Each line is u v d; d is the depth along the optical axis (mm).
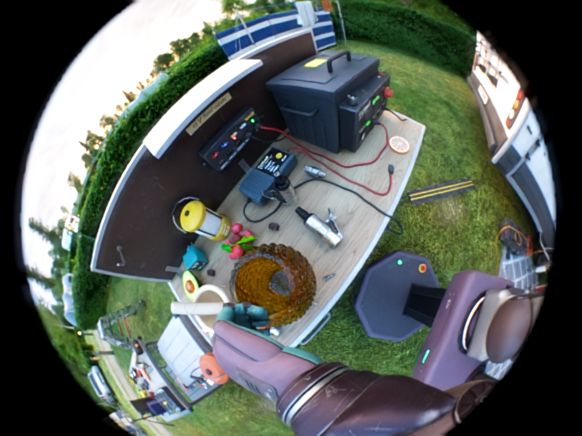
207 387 676
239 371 81
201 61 1417
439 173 1018
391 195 399
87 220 1172
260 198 449
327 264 393
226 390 883
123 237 287
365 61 298
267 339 95
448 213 908
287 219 461
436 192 978
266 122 491
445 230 875
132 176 253
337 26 2162
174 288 496
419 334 715
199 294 350
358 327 884
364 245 382
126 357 1254
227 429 621
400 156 425
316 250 412
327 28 1874
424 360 161
